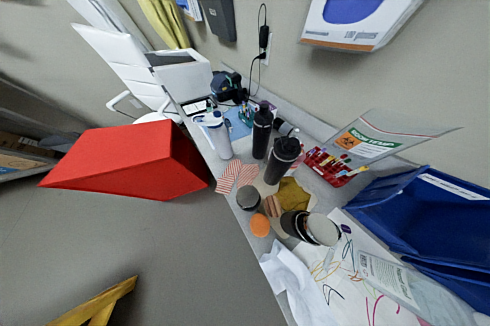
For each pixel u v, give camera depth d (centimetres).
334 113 47.9
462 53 27.6
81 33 98.3
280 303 28.1
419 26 29.2
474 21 26.3
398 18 26.9
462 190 33.7
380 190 35.4
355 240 34.4
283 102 64.9
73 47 115.8
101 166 64.9
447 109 30.9
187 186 115.6
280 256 27.8
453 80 29.1
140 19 119.8
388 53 32.7
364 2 29.1
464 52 27.5
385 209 38.8
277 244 32.3
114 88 139.7
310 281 29.6
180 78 72.4
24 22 105.0
